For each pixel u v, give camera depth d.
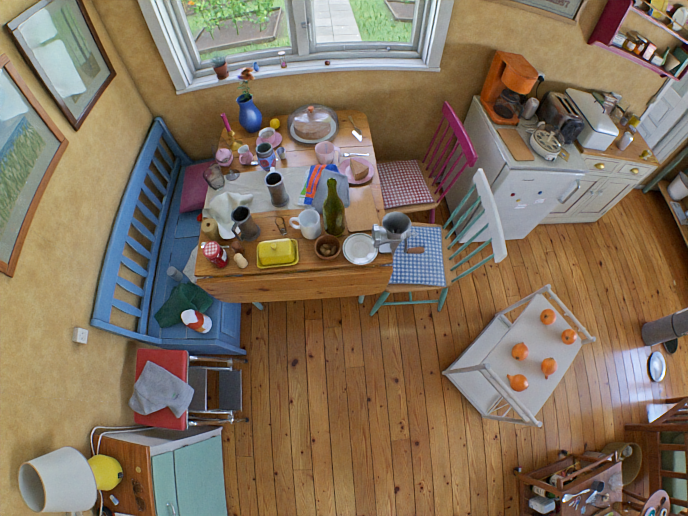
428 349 1.660
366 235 1.134
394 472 1.359
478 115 1.403
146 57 1.049
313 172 1.210
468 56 1.214
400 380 1.589
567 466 1.175
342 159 1.326
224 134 1.435
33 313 0.621
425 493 1.293
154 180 1.388
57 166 0.741
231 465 1.374
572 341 1.097
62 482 0.422
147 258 1.318
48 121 0.645
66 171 0.791
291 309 1.783
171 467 0.859
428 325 1.723
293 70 1.253
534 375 1.108
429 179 1.634
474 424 1.453
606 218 2.048
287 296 1.319
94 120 0.915
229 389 1.518
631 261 1.858
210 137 1.615
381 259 1.108
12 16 0.371
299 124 1.353
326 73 1.315
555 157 1.161
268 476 1.354
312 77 1.330
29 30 0.442
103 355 0.944
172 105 1.349
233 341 1.526
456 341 1.673
